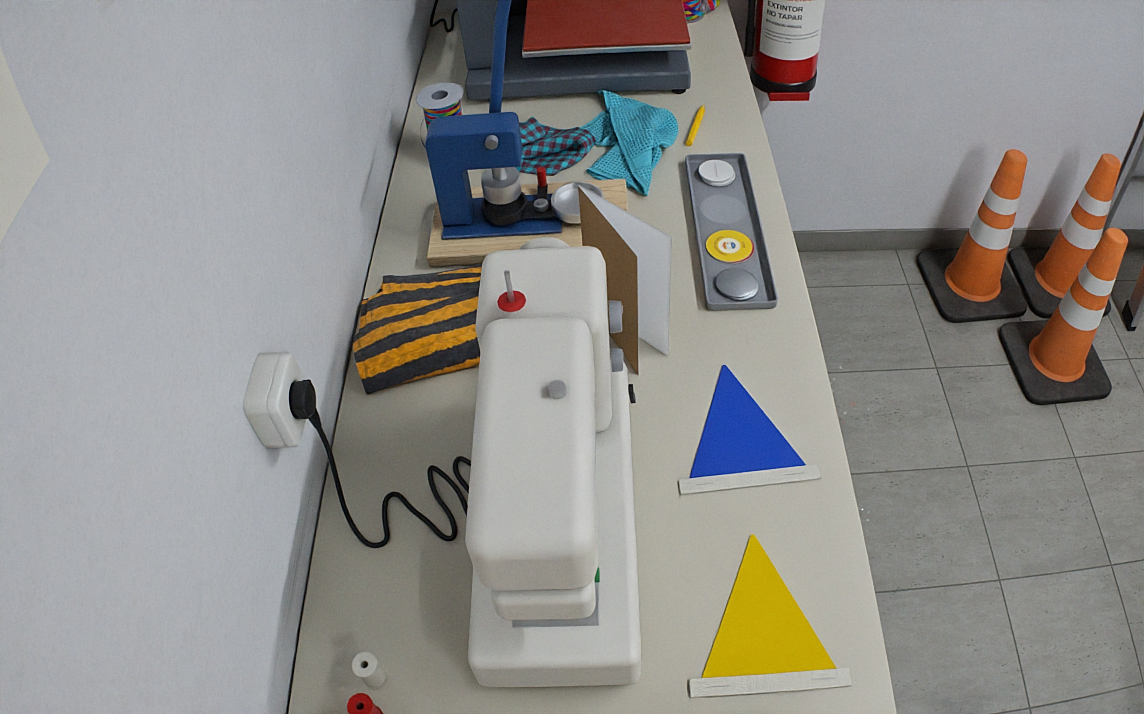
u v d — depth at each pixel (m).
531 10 1.528
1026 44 1.846
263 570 0.830
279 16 0.901
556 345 0.770
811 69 1.770
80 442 0.524
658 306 1.070
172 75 0.658
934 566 1.757
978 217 2.081
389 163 1.412
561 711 0.837
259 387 0.817
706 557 0.940
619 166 1.371
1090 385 2.009
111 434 0.566
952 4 1.779
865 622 0.878
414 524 0.984
